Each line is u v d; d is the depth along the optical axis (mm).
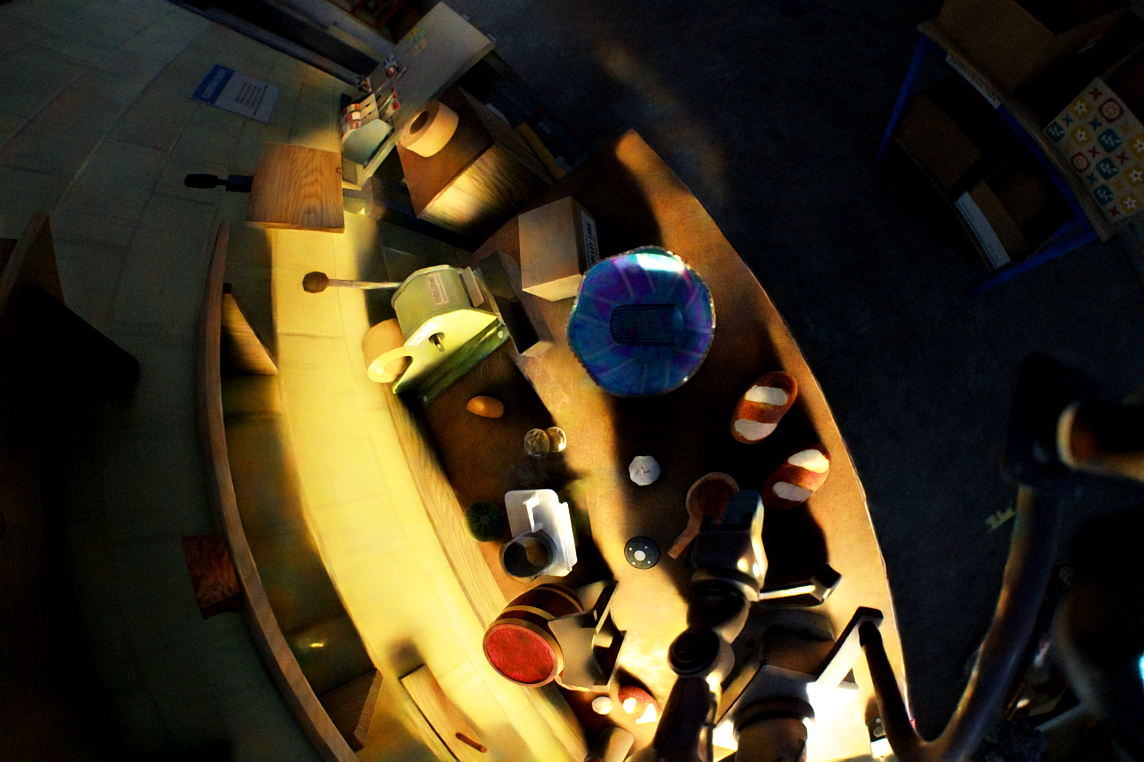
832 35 884
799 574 482
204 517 343
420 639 571
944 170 615
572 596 623
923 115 541
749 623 503
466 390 797
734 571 275
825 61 948
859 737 362
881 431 1040
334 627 448
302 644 380
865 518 433
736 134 1237
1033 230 428
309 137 898
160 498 282
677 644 245
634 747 614
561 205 563
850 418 1105
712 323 470
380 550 620
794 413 497
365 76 1808
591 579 663
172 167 386
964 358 836
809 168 1104
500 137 744
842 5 791
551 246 573
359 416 736
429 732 442
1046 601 379
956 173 567
